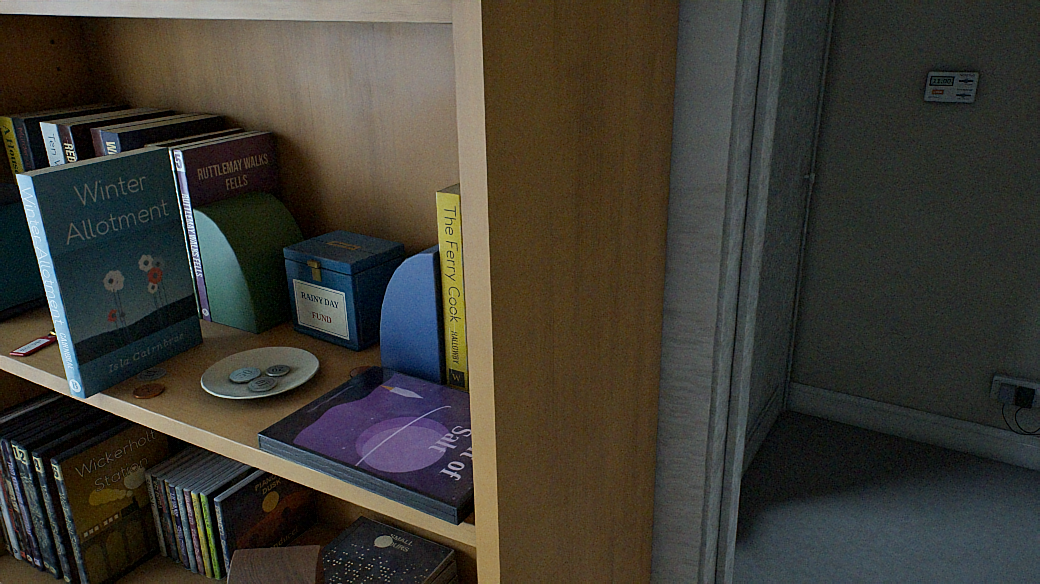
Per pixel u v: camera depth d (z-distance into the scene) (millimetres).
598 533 675
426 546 959
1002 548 2580
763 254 2622
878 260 3040
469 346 478
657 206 664
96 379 714
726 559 842
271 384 710
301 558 837
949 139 2795
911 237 2955
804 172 2950
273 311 842
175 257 768
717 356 728
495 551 523
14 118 918
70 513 925
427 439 606
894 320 3080
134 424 974
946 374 3046
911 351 3084
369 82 807
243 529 973
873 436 3199
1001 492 2852
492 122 429
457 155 779
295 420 637
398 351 728
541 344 524
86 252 687
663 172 662
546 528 581
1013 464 3011
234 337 824
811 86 2796
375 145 829
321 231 912
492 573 532
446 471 566
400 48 774
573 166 519
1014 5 2589
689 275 705
